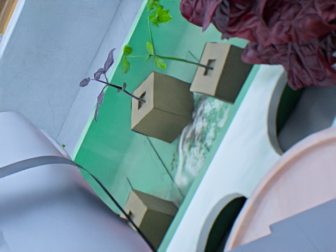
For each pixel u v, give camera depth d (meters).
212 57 0.551
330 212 0.129
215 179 0.406
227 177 0.396
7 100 0.903
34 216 0.123
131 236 0.120
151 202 0.592
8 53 0.880
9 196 0.128
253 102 0.395
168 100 0.626
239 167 0.389
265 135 0.376
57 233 0.119
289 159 0.293
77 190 0.129
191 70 0.659
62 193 0.127
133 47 0.690
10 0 3.419
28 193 0.128
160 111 0.618
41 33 0.876
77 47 0.888
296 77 0.328
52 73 0.897
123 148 0.719
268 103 0.383
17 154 0.140
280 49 0.336
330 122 0.474
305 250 0.121
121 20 0.854
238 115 0.404
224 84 0.535
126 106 0.706
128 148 0.717
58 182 0.130
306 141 0.287
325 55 0.349
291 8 0.293
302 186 0.287
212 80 0.541
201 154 0.600
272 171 0.301
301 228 0.128
